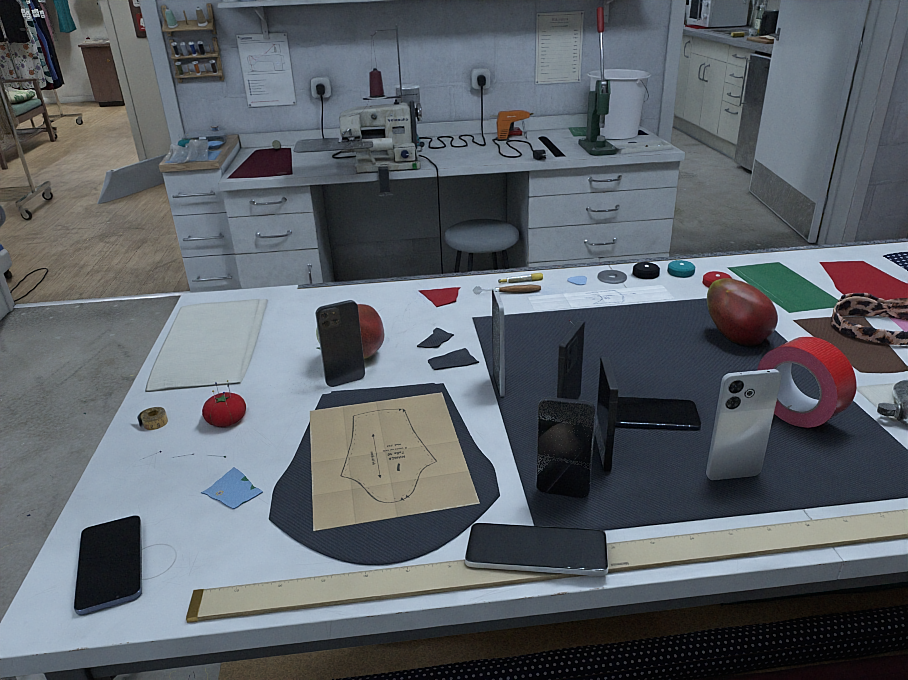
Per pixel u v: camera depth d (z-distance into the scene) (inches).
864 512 35.51
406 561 33.71
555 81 129.79
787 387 43.07
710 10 241.22
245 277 117.75
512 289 59.62
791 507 35.91
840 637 57.33
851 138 146.23
